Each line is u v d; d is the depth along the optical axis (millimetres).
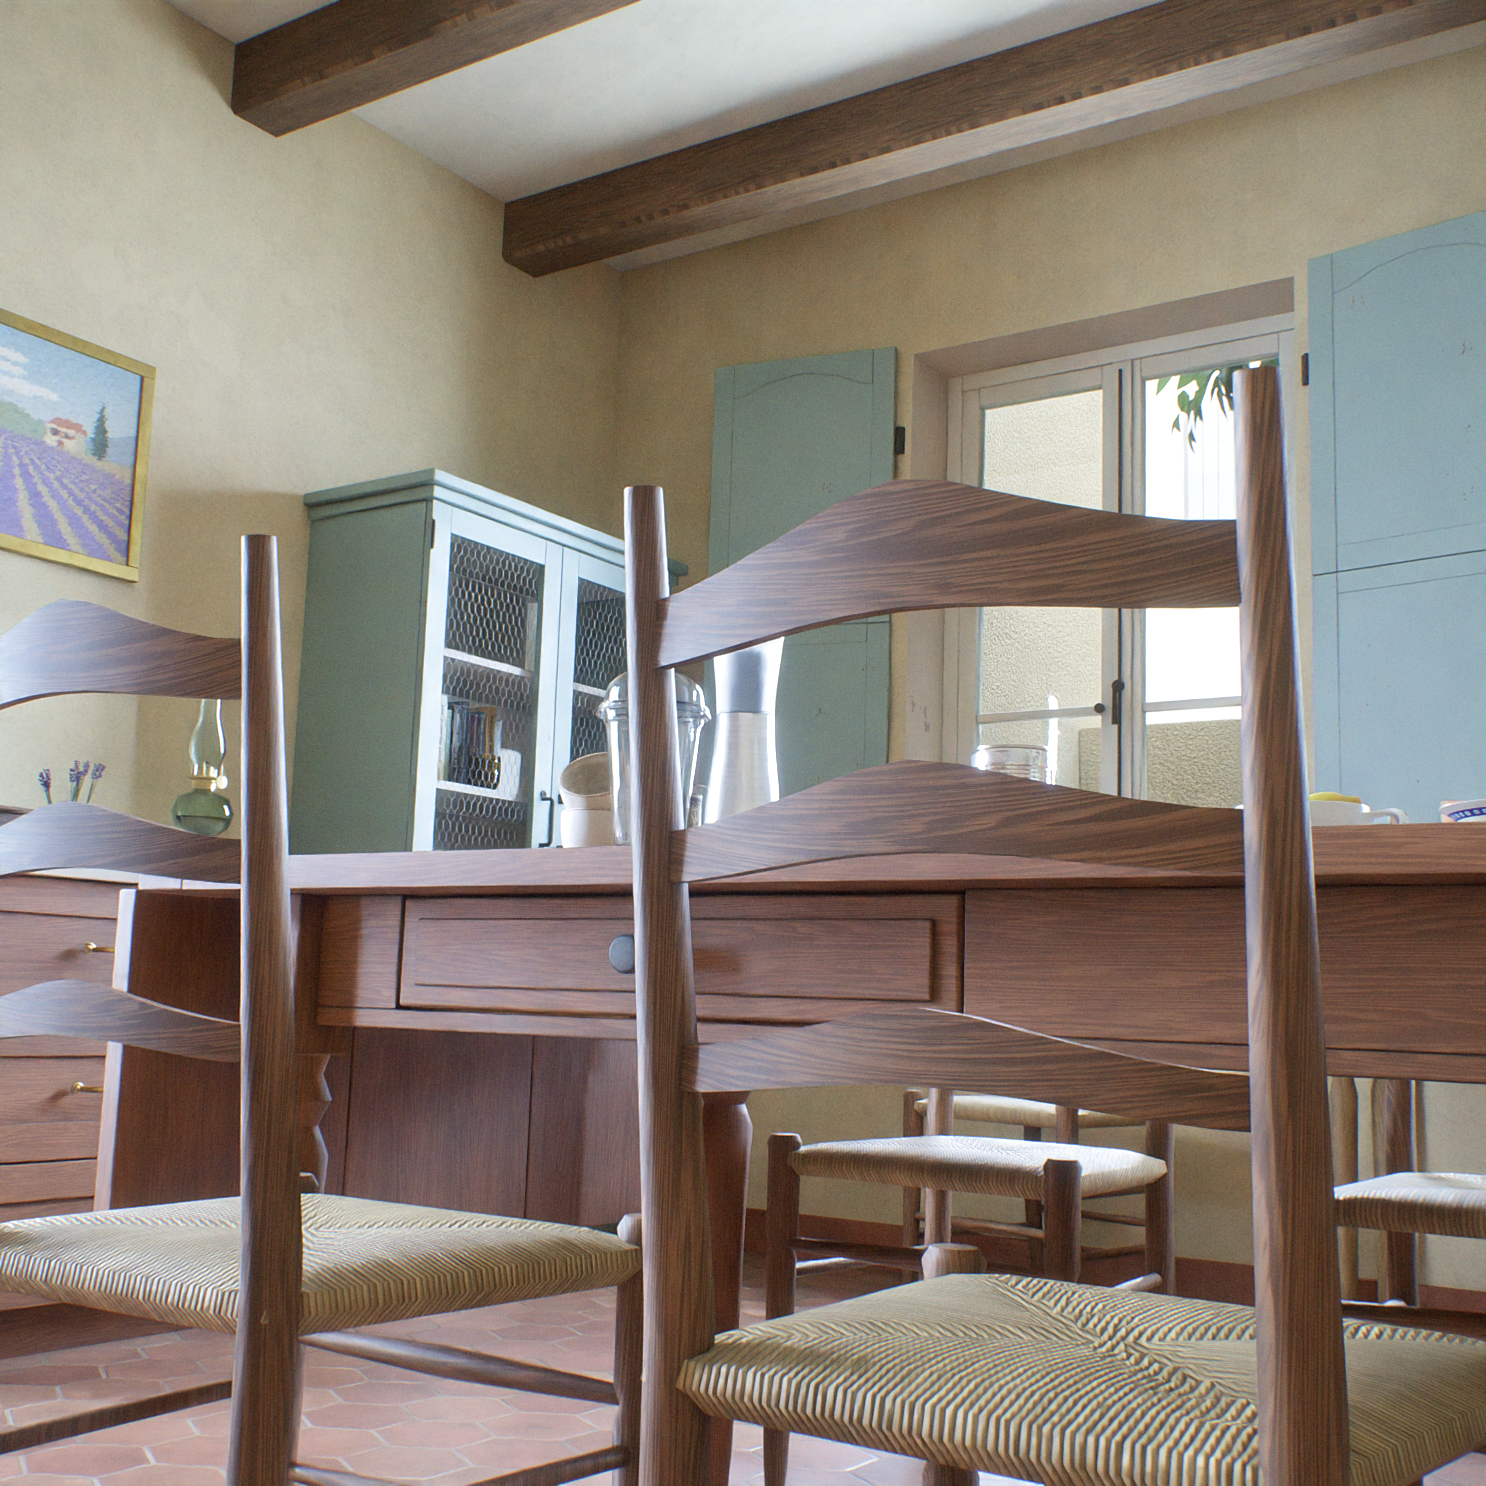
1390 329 3835
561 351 4972
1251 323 4289
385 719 3913
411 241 4487
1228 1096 781
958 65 4015
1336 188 4007
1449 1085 3609
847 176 4228
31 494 3514
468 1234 1325
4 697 1240
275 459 4072
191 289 3895
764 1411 923
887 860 1289
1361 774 3753
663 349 5092
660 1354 958
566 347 4992
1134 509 4398
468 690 4421
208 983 1850
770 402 4719
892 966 1357
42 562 3547
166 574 3799
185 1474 2277
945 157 4117
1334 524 3865
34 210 3574
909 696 4486
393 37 3719
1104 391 4490
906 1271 3694
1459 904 1132
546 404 4904
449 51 3722
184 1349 3057
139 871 1162
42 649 1220
